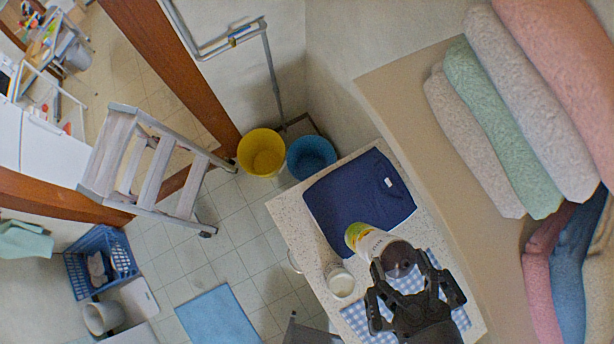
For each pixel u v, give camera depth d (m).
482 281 0.185
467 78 0.155
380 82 0.230
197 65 0.806
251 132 1.429
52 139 1.072
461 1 0.289
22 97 1.233
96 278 1.390
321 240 0.742
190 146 1.210
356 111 0.924
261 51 0.920
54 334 0.842
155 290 1.463
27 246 0.787
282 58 1.025
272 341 1.381
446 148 0.214
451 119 0.189
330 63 0.897
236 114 1.230
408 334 0.247
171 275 1.486
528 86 0.106
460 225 0.197
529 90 0.106
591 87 0.062
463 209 0.200
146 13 0.510
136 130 1.217
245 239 1.531
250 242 1.526
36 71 1.110
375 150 0.757
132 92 1.822
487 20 0.117
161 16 0.547
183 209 1.291
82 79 1.918
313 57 1.016
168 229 1.556
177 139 1.131
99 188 0.850
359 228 0.474
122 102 1.805
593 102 0.063
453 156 0.212
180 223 1.225
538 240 0.167
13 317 0.572
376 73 0.233
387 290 0.292
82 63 1.837
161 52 0.657
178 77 0.793
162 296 1.454
